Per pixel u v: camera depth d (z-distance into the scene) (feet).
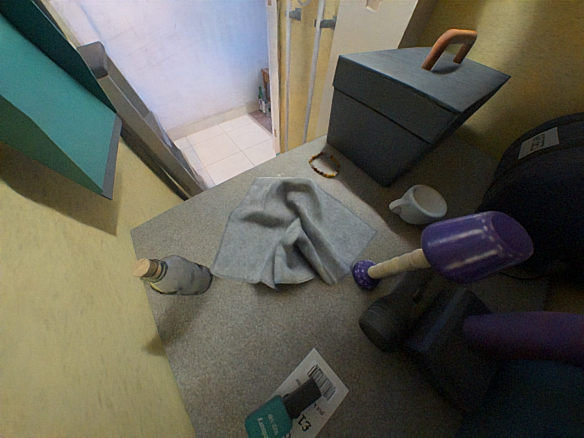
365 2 1.156
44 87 0.464
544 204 0.536
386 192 0.967
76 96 0.589
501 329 0.395
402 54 0.846
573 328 0.274
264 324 0.594
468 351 0.452
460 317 0.503
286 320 0.606
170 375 0.499
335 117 0.960
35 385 0.227
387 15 1.105
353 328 0.602
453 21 1.042
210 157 4.742
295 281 0.625
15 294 0.269
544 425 0.336
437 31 1.141
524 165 0.672
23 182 0.390
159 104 4.152
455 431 0.447
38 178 0.441
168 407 0.421
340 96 0.843
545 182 0.534
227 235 0.761
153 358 0.483
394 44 1.182
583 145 0.517
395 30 1.124
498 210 0.688
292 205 0.798
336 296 0.660
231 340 0.561
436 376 0.442
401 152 0.751
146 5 2.746
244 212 0.793
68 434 0.225
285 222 0.784
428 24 1.157
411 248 0.787
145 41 3.121
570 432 0.299
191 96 4.513
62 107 0.508
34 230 0.363
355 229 0.817
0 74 0.346
